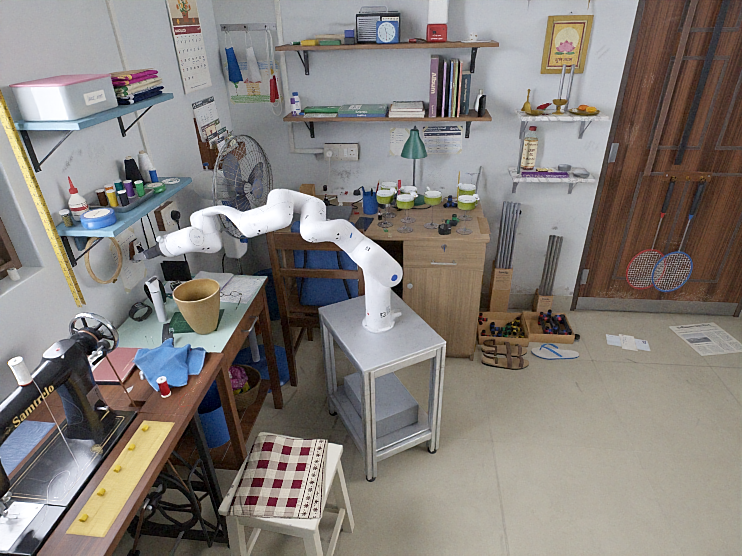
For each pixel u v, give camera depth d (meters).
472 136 2.451
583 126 2.362
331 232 1.465
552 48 2.200
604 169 2.459
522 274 2.819
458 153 2.501
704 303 2.780
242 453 1.743
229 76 2.421
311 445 1.480
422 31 2.234
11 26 1.182
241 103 2.497
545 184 2.533
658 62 2.189
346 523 1.660
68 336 1.416
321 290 2.150
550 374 2.405
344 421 1.985
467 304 2.318
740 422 2.096
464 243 2.156
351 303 1.944
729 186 2.431
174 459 1.809
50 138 1.321
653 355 2.516
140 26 1.716
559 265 2.763
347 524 1.662
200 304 1.471
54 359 1.028
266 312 1.962
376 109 2.260
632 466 1.909
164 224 1.865
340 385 2.370
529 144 2.367
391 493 1.829
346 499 1.600
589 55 2.206
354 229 1.538
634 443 2.010
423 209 2.446
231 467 1.797
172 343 1.514
